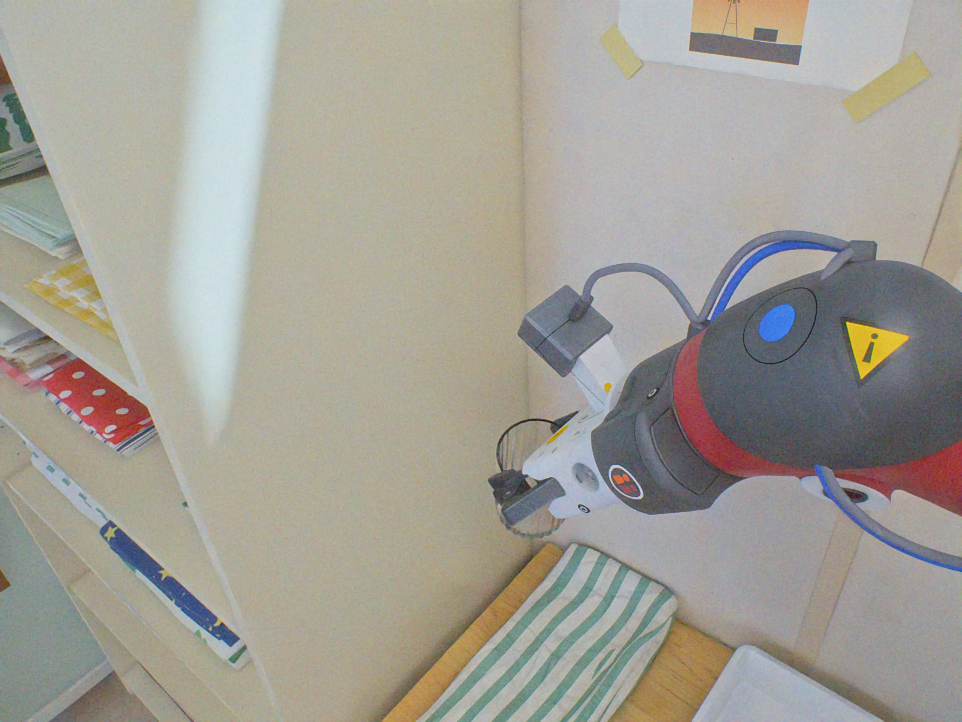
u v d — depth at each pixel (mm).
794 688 823
